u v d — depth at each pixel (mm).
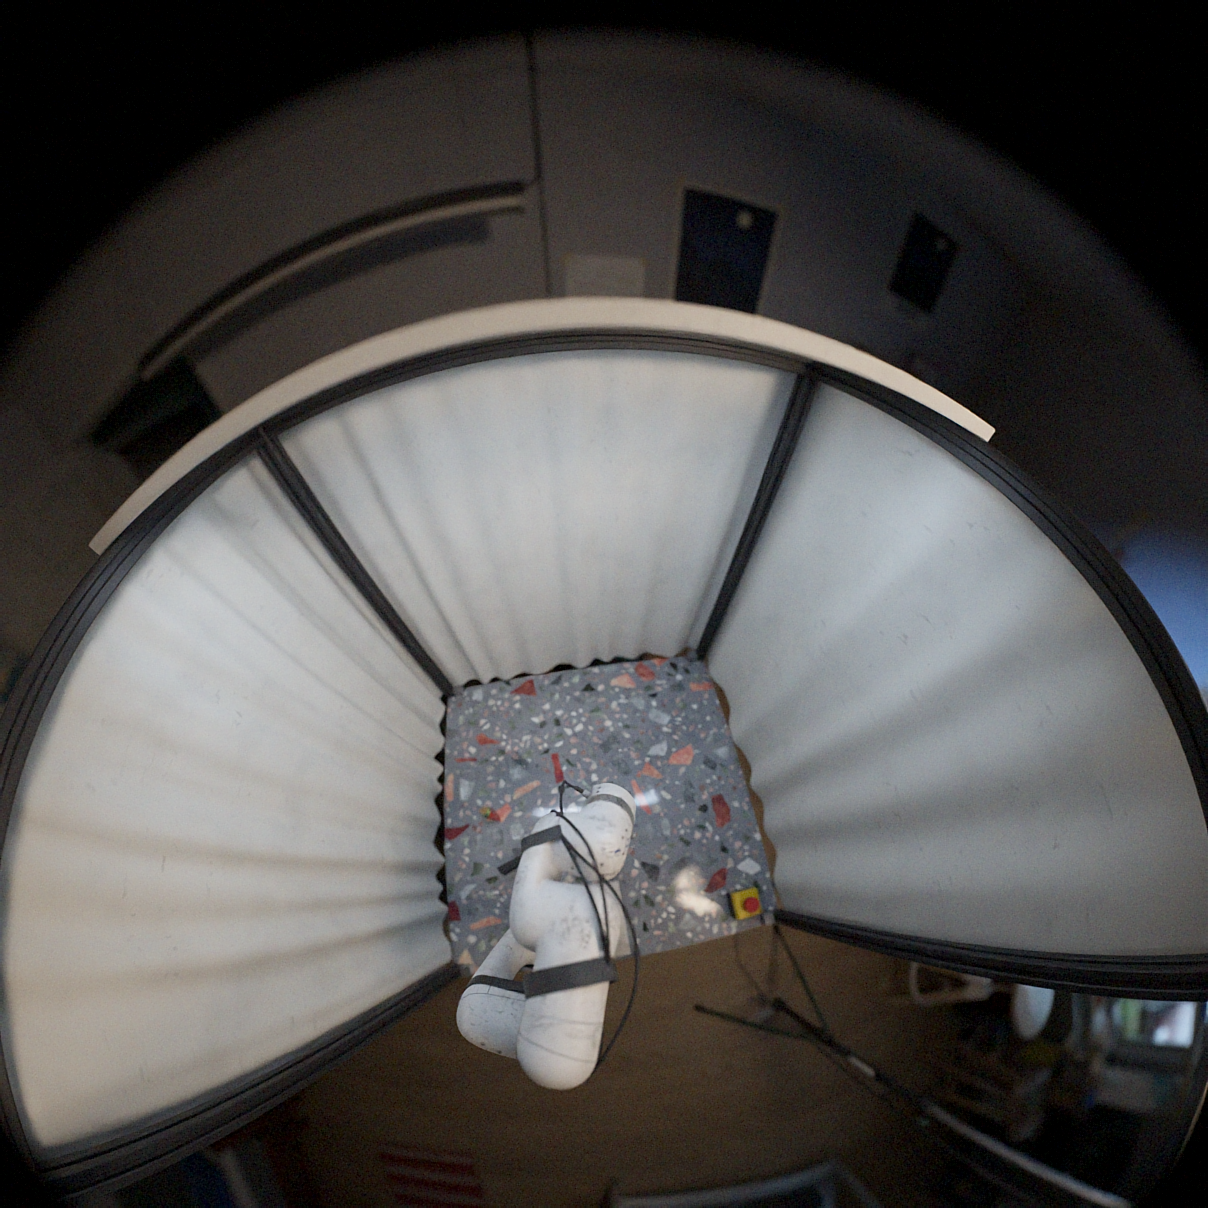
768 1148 800
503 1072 1029
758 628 699
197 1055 104
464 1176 747
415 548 512
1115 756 89
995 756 216
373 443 319
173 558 165
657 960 1255
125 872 111
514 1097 975
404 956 509
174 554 166
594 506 529
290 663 364
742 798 831
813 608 496
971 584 214
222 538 221
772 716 692
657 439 411
